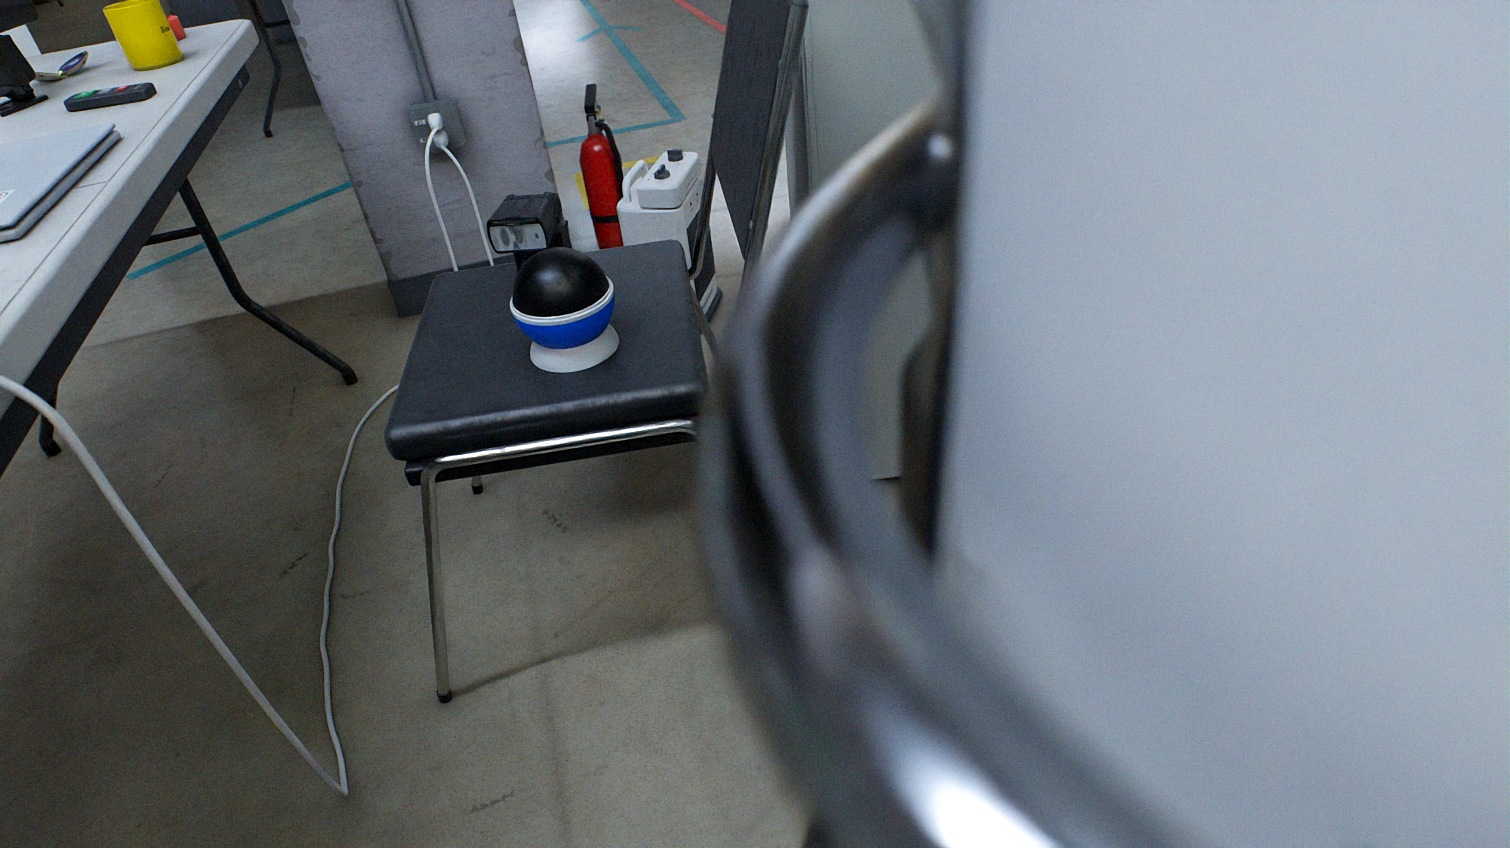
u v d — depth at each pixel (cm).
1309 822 7.6
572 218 252.6
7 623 141.7
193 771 116.5
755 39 93.3
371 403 184.7
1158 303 7.3
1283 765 7.7
